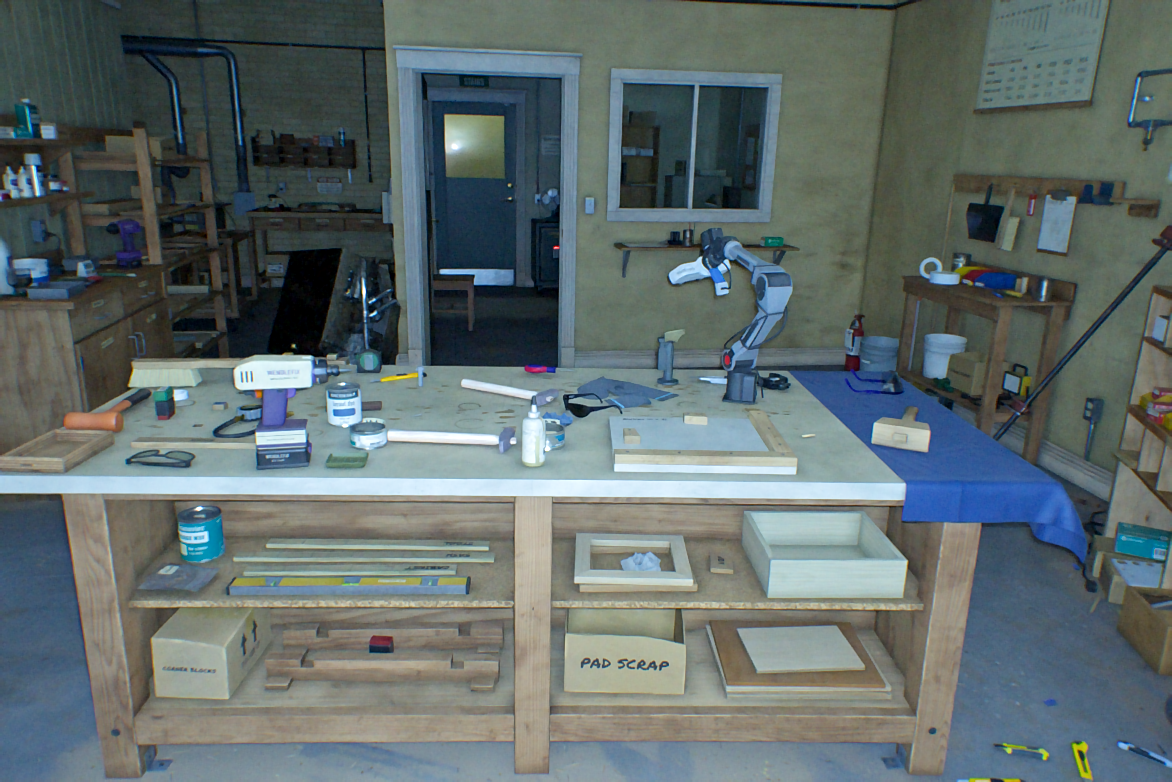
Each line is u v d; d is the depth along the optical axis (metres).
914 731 2.182
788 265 6.271
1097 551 3.281
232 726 2.120
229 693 2.178
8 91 4.125
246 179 8.876
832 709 2.186
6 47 4.123
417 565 2.238
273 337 5.616
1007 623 2.952
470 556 2.293
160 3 8.594
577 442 2.108
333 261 5.493
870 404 2.484
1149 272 3.793
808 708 2.187
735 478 1.897
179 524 2.234
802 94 5.941
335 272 5.455
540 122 9.457
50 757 2.224
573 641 2.185
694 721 2.155
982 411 4.361
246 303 7.619
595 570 2.178
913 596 2.165
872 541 2.315
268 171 9.165
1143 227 3.821
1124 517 3.438
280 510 2.394
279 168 9.178
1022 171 4.609
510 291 9.557
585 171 5.857
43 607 2.923
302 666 2.251
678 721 2.154
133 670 2.099
